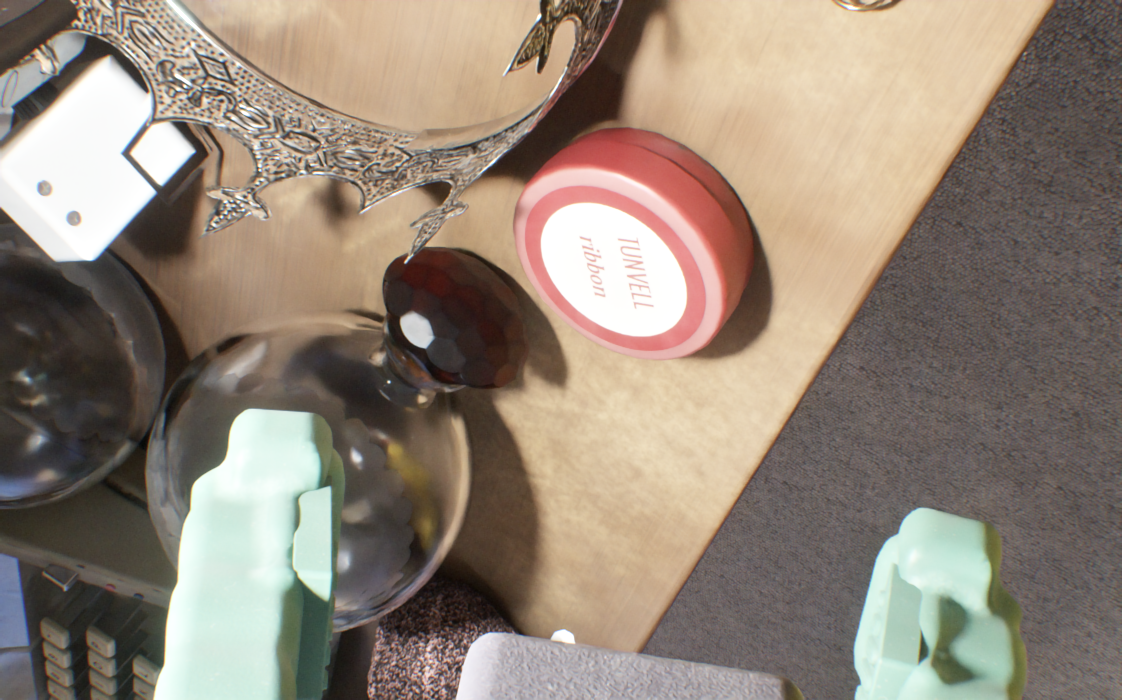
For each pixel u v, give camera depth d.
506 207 0.430
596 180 0.374
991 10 0.316
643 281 0.388
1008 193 1.236
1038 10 0.311
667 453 0.466
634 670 0.140
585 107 0.391
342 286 0.495
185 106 0.428
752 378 0.425
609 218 0.379
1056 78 1.148
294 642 0.204
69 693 0.686
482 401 0.497
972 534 0.235
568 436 0.486
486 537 0.551
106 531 0.598
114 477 0.613
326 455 0.237
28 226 0.458
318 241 0.486
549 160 0.394
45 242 0.460
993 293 1.310
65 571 0.589
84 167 0.450
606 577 0.528
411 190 0.447
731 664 1.889
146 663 0.651
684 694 0.137
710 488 0.466
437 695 0.547
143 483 0.614
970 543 0.233
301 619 0.214
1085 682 1.576
